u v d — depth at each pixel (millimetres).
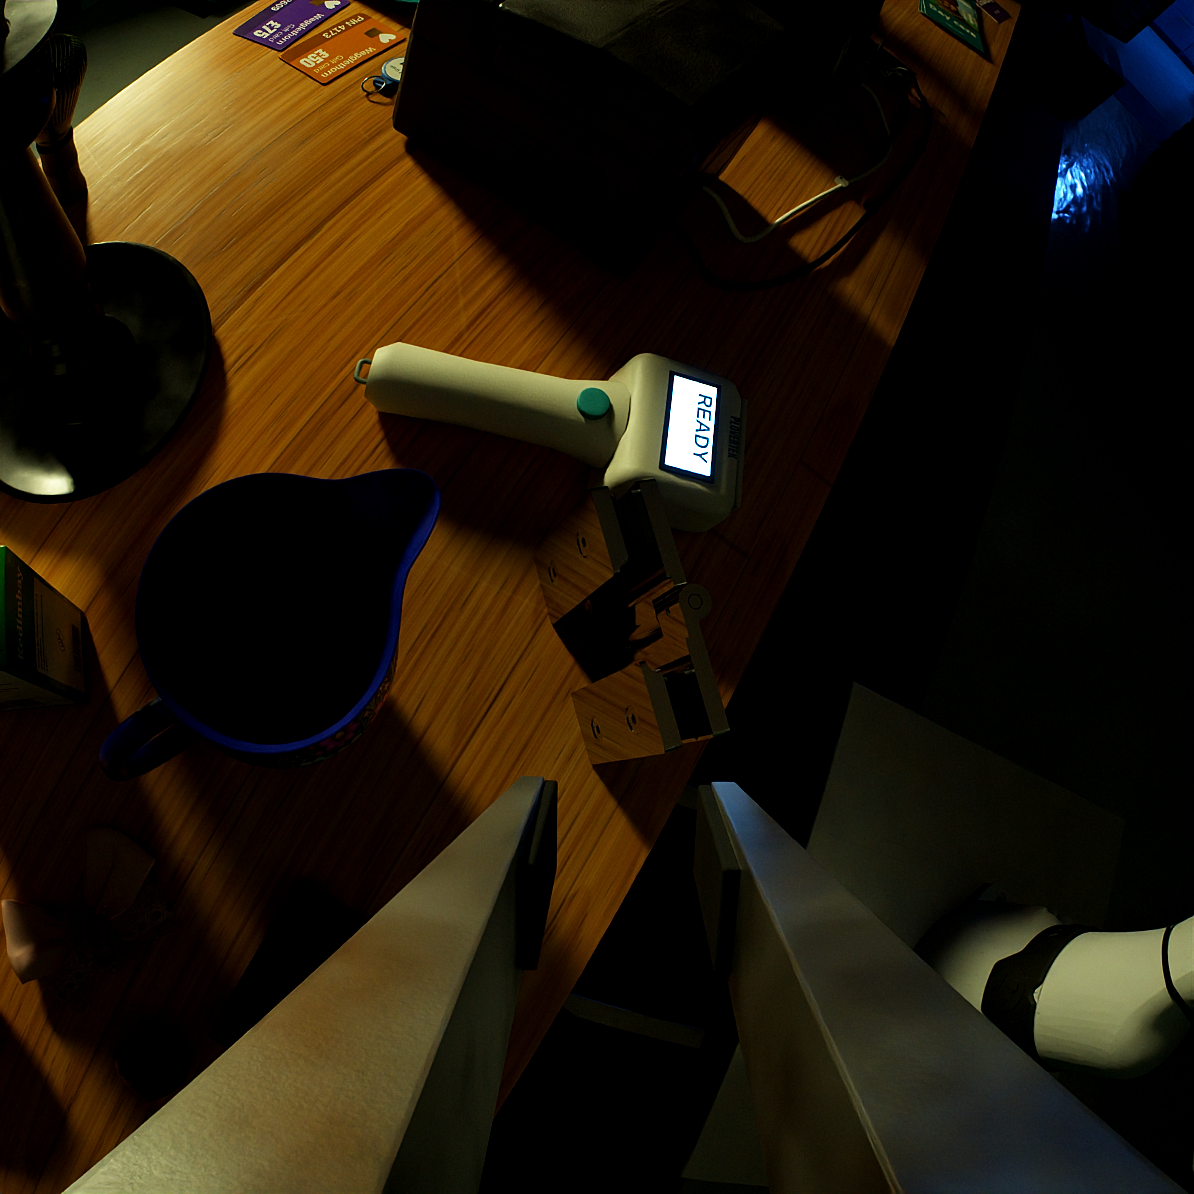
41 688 256
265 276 395
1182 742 1988
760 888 73
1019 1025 445
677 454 398
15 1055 239
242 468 366
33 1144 223
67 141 314
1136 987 369
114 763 232
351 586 343
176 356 362
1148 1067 360
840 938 61
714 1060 519
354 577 336
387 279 421
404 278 425
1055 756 1751
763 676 1510
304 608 358
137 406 350
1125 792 1829
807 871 78
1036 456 2001
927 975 52
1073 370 2208
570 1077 1180
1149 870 1807
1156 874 1816
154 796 312
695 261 486
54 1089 242
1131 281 2620
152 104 392
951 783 628
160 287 365
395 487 269
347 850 339
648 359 411
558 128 388
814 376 511
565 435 399
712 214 521
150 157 384
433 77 390
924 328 1957
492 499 410
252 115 417
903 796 607
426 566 389
